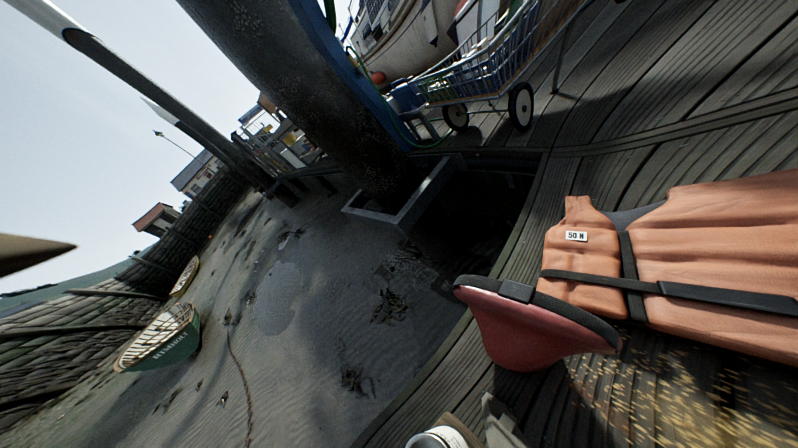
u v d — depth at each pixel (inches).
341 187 154.43
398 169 53.86
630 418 14.15
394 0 106.65
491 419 11.03
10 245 3.05
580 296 17.12
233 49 30.17
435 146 60.17
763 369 13.91
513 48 30.95
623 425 14.13
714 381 14.02
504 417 11.13
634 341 15.58
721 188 17.57
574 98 38.46
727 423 13.70
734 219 15.93
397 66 127.18
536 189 31.43
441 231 70.80
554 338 10.60
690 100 26.25
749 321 13.13
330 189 183.23
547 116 39.90
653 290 14.69
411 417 21.70
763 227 15.26
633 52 37.62
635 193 21.83
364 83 49.72
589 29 52.81
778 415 13.27
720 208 16.38
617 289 15.75
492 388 19.21
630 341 15.65
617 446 13.93
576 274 18.13
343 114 41.40
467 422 18.24
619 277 16.22
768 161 19.64
